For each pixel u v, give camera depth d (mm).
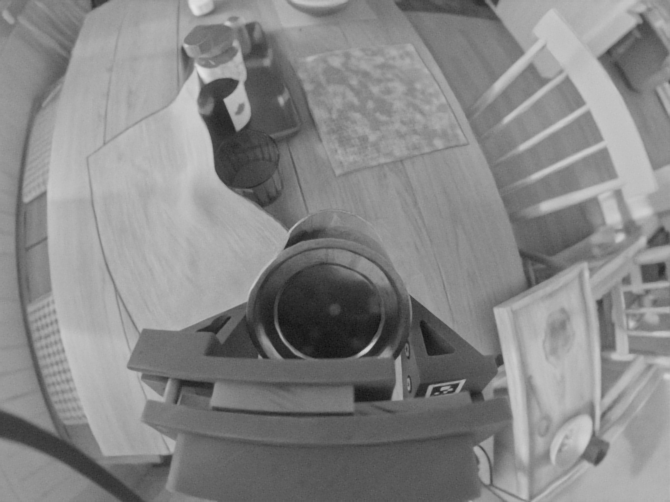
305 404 68
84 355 349
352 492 50
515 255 437
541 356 384
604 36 1007
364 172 429
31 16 469
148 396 355
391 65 461
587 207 1352
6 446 296
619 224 1162
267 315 115
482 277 426
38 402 518
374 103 444
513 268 433
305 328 117
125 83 416
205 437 61
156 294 376
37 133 616
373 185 428
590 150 433
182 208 380
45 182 615
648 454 262
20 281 592
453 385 94
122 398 348
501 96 1381
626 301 744
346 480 53
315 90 437
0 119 483
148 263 381
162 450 343
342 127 432
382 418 61
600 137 1474
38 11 503
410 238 422
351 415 68
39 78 679
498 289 426
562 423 372
